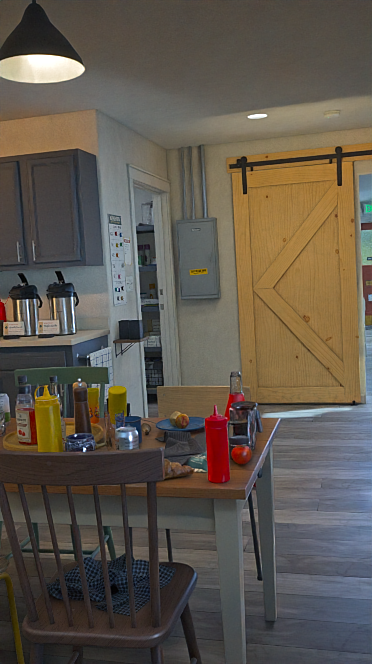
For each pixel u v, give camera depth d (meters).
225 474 1.696
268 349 6.101
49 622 1.604
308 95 4.506
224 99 4.479
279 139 5.908
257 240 6.021
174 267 6.282
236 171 6.017
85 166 4.380
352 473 4.021
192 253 6.119
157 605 1.543
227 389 2.670
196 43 3.344
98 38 3.192
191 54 3.509
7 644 2.350
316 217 5.848
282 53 3.582
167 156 6.185
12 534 1.559
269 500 2.341
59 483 1.458
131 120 4.928
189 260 6.133
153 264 6.621
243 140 5.956
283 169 5.877
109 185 4.721
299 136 5.861
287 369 6.075
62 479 1.455
